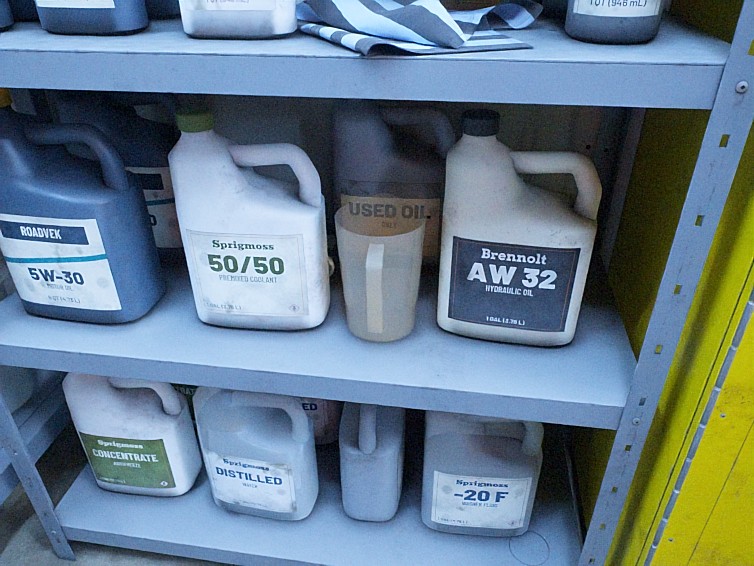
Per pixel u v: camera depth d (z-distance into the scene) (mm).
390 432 943
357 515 1003
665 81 492
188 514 1031
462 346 779
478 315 763
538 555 957
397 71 523
